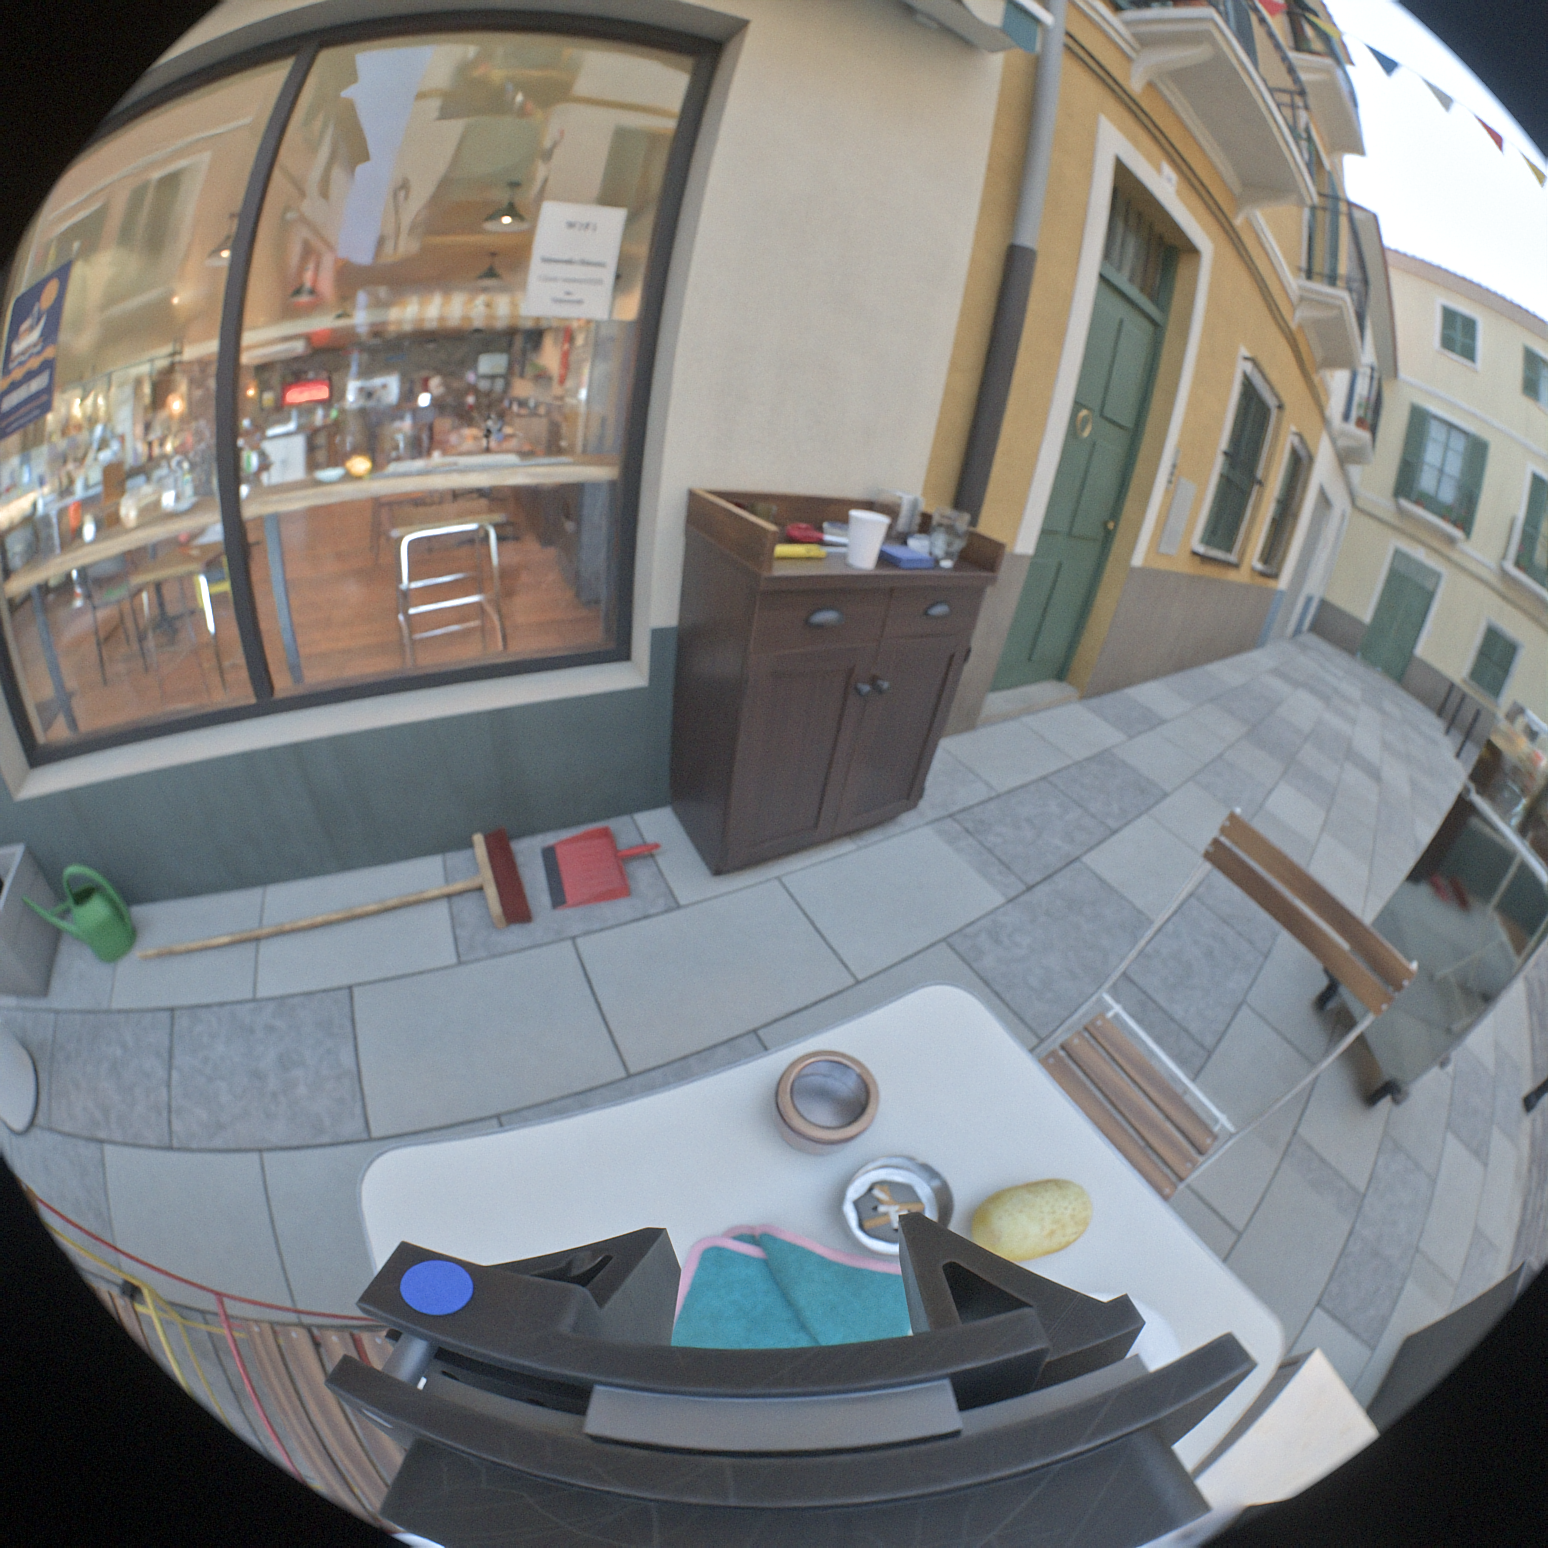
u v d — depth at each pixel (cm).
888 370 141.8
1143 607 304.8
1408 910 96.2
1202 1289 22.1
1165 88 109.4
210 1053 62.0
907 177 108.7
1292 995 133.0
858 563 122.6
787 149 91.9
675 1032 113.1
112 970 56.7
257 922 97.5
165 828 81.0
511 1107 87.3
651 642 147.4
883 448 155.2
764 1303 24.5
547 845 153.0
